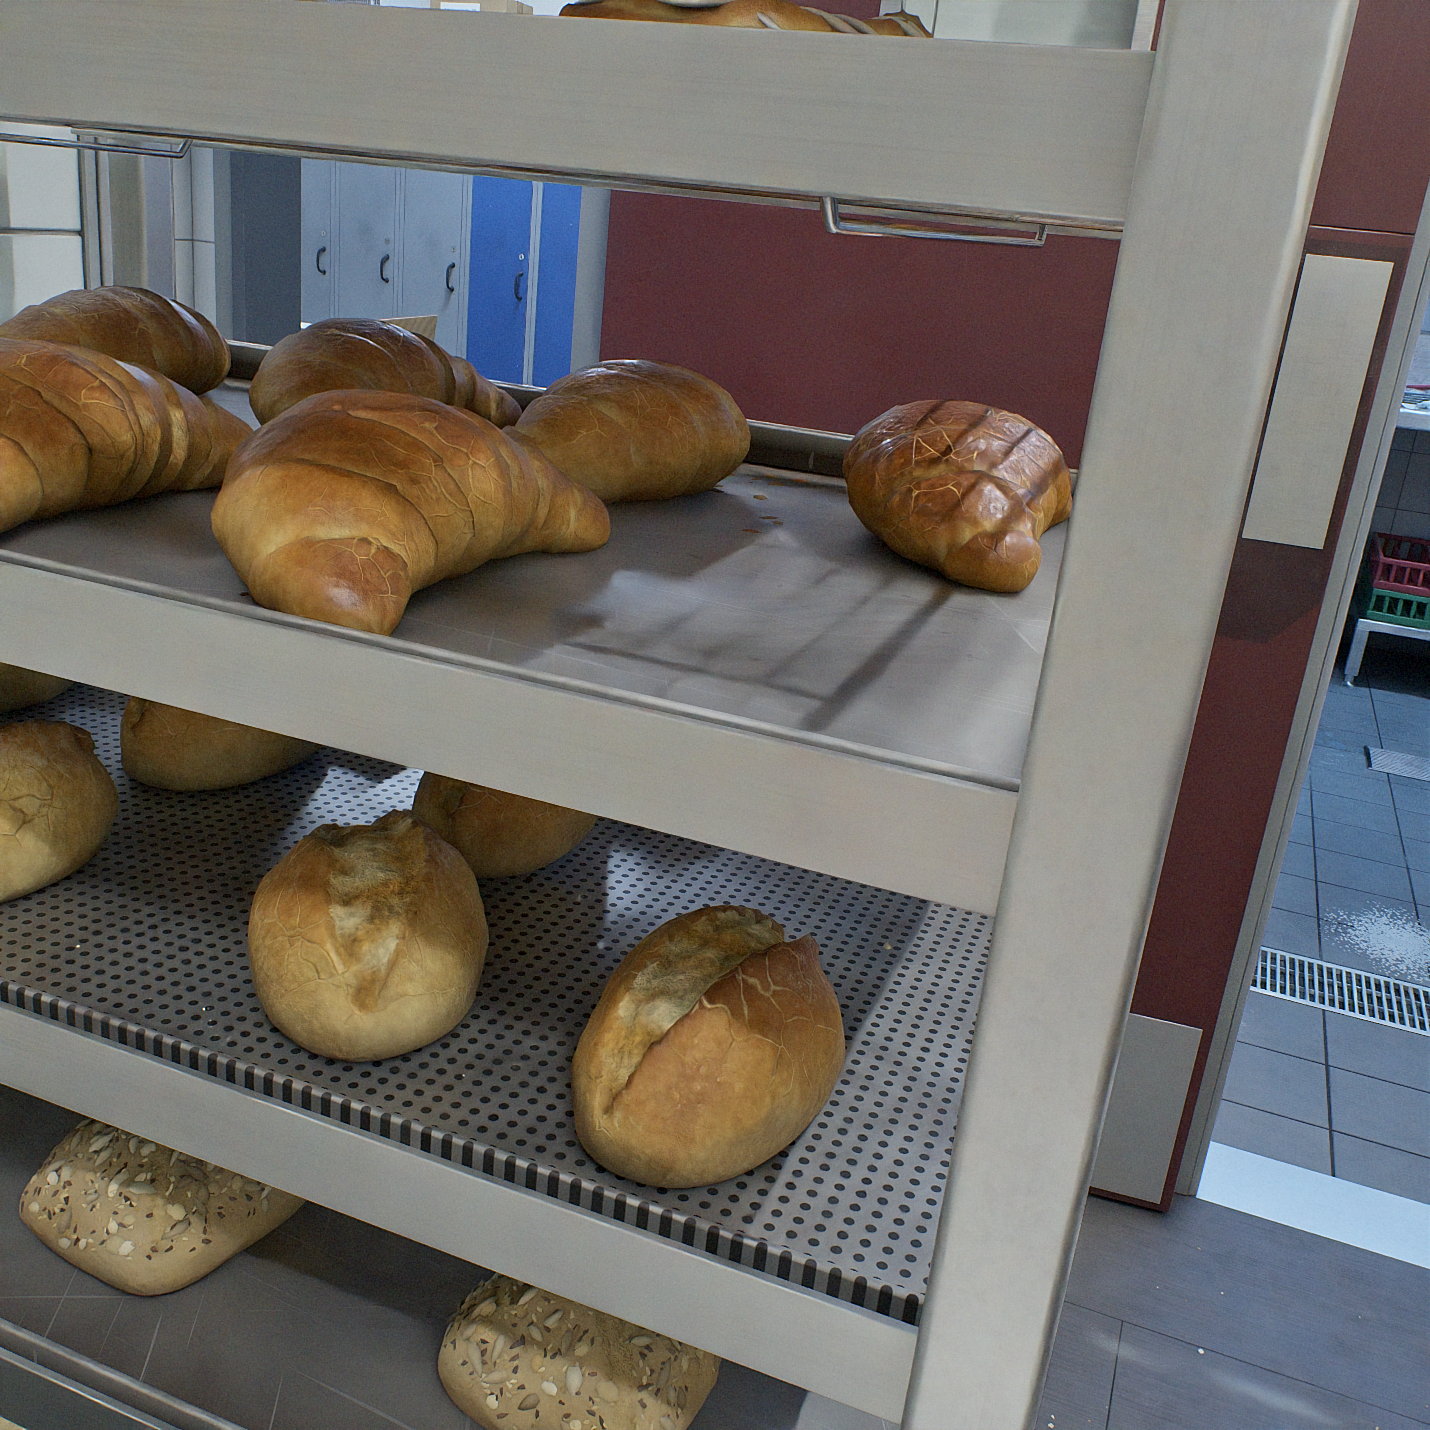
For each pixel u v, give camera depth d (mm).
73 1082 375
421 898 405
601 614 411
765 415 1771
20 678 610
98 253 886
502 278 5409
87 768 487
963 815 261
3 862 456
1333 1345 1745
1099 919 234
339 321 620
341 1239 509
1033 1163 251
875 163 235
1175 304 204
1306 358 1577
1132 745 224
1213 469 208
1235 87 193
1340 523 1619
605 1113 357
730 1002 365
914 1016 455
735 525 545
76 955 441
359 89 265
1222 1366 1694
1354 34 1475
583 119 251
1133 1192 1947
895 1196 370
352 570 354
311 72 268
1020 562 475
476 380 656
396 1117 350
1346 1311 1805
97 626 327
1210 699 1720
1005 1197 255
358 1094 388
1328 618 1713
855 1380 307
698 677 364
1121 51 217
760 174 242
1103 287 1616
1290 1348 1733
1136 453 211
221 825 536
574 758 289
